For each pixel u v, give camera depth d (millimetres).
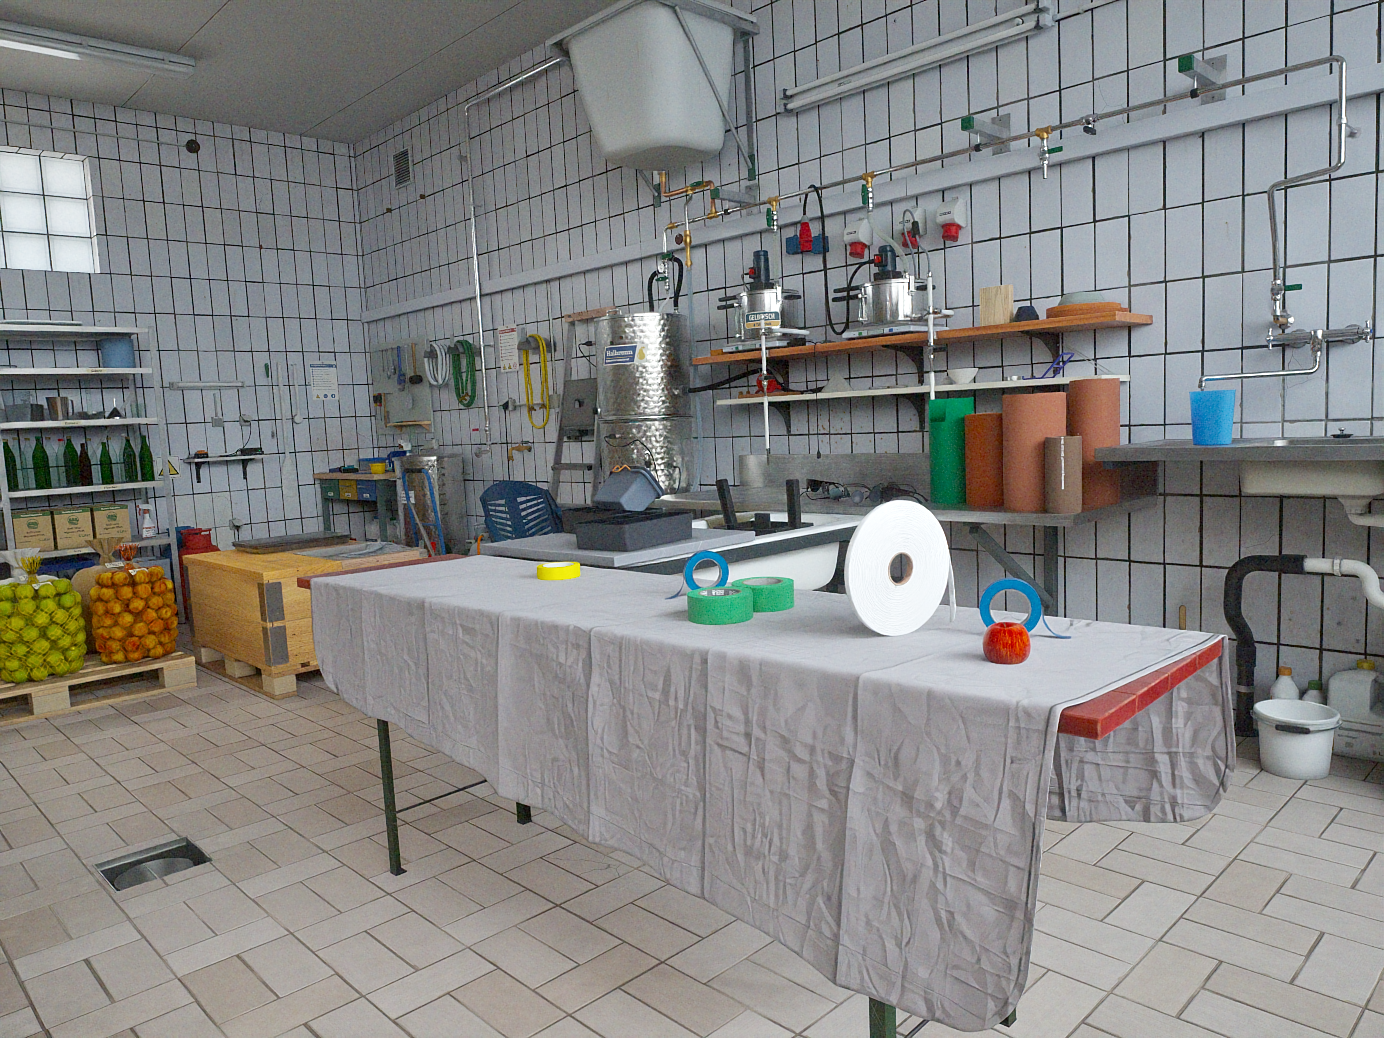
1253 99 3081
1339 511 3092
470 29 5456
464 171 6443
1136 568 3578
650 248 5158
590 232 5588
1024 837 1242
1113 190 3484
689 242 4723
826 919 1487
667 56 4249
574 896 2387
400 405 7354
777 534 3111
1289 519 3198
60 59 5540
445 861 2614
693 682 1631
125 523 6058
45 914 2409
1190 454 2836
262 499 7143
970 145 3858
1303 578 3187
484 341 6495
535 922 2269
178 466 6728
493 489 4496
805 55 4378
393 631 2325
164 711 4214
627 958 2097
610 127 4507
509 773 2042
